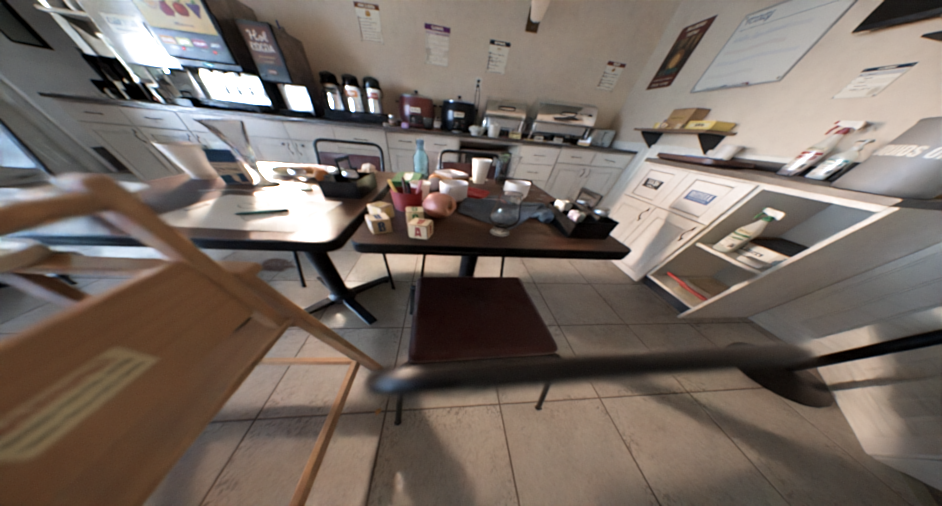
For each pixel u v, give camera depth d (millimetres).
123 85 1707
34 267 297
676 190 1244
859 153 962
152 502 509
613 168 2195
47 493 179
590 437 698
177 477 546
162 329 246
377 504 537
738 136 1360
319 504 529
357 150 1908
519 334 545
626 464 648
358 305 1035
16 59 1893
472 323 562
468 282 708
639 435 715
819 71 1072
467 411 731
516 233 489
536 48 1874
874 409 784
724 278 1395
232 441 614
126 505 225
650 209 1396
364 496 547
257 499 527
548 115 1929
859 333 945
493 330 548
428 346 493
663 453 679
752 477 648
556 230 526
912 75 858
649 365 126
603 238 497
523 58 1919
